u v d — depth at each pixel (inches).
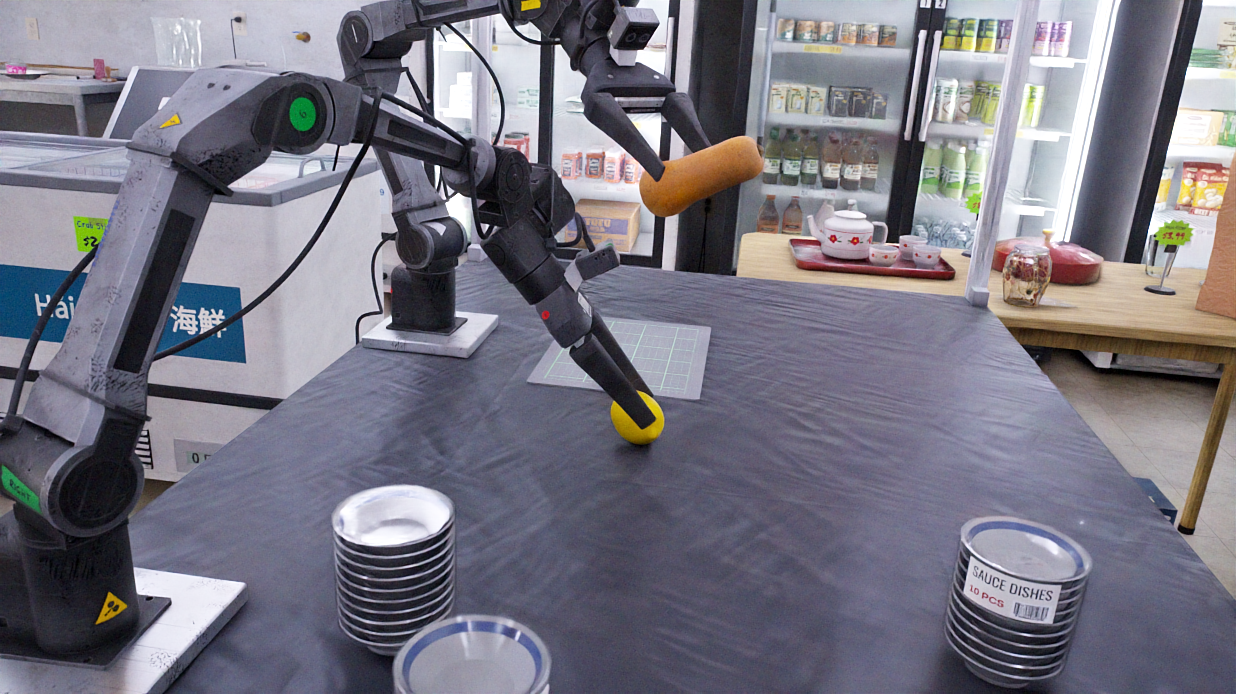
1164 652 27.36
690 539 32.19
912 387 47.56
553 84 148.66
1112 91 132.32
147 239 23.05
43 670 23.32
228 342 89.89
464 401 42.88
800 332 55.53
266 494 33.70
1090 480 38.20
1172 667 26.70
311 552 30.22
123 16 187.96
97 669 23.39
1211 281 77.96
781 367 49.46
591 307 38.74
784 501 35.17
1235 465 118.30
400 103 28.74
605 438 39.78
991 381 49.01
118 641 24.30
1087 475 38.64
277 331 88.88
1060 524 34.51
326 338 98.52
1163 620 28.92
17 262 91.06
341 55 47.67
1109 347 76.67
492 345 50.52
